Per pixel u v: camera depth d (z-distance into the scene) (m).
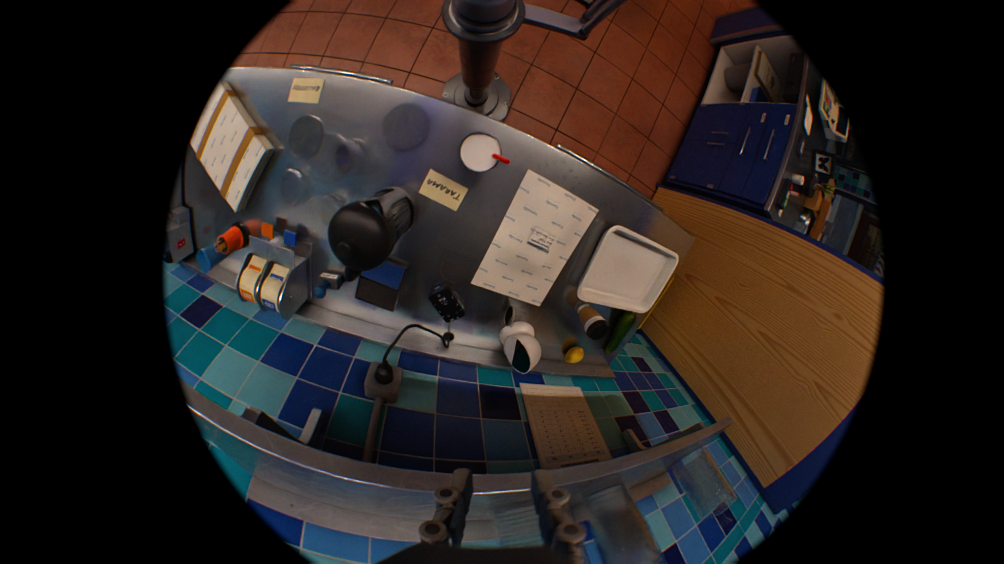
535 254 0.545
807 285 0.525
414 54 0.853
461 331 0.634
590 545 0.265
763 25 0.492
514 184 0.480
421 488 0.134
